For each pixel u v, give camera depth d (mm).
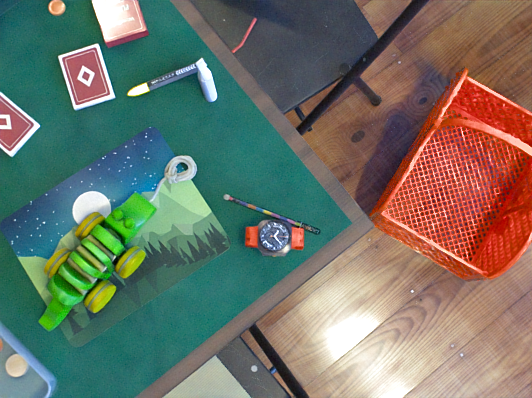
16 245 1003
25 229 1007
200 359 982
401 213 1757
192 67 1032
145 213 967
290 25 1355
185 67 1032
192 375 1250
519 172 1761
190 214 1010
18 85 1042
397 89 1806
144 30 1034
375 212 1594
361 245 1745
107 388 974
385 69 1814
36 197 1016
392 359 1702
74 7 1060
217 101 1037
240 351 1261
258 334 1457
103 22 1036
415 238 1600
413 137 1787
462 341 1708
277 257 1002
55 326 973
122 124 1032
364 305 1722
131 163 1021
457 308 1721
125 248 1002
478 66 1815
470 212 1746
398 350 1705
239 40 1350
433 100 1801
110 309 989
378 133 1788
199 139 1028
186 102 1037
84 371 978
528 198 1602
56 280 924
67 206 1012
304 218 1010
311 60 1344
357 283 1731
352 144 1784
